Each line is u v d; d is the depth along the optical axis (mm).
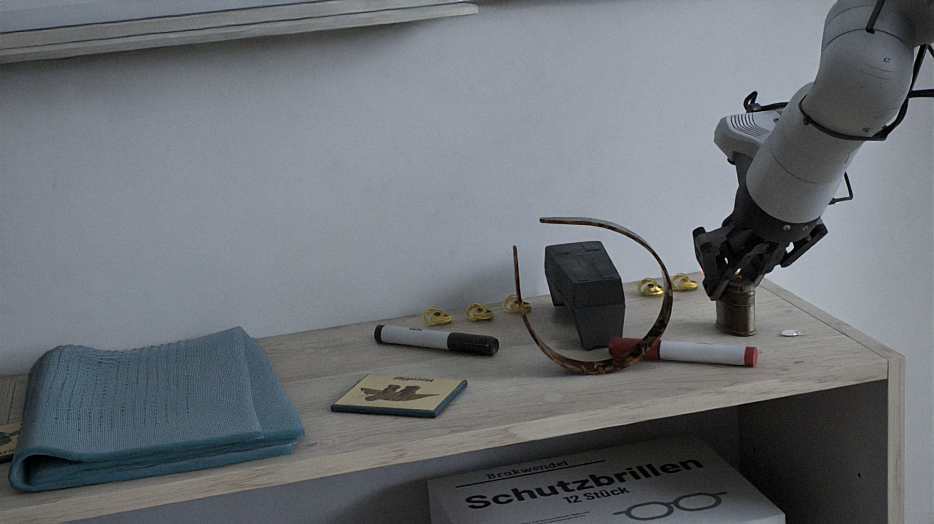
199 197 1399
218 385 1250
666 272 1241
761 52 1510
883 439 1269
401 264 1469
